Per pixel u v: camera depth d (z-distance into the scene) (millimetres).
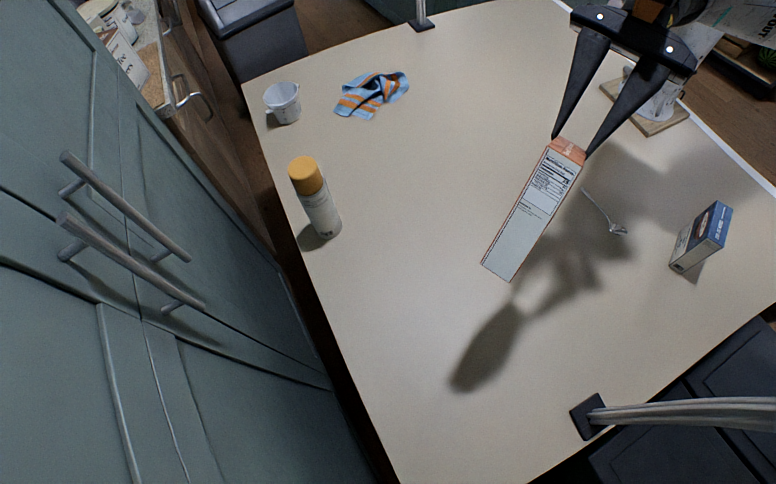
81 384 217
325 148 818
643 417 373
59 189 277
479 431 549
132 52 677
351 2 2352
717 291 584
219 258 732
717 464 625
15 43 300
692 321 569
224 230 879
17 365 176
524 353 593
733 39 1635
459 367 596
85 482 179
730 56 1684
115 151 428
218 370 468
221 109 1992
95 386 230
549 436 529
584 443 515
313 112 872
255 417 499
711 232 505
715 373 703
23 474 152
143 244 411
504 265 342
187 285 492
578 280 634
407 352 616
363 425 1237
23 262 206
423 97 857
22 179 234
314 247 717
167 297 414
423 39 959
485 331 617
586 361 572
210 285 606
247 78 1521
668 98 701
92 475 186
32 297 208
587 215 686
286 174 799
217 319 546
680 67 281
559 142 316
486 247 681
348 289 674
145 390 281
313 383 950
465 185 741
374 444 1205
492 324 620
